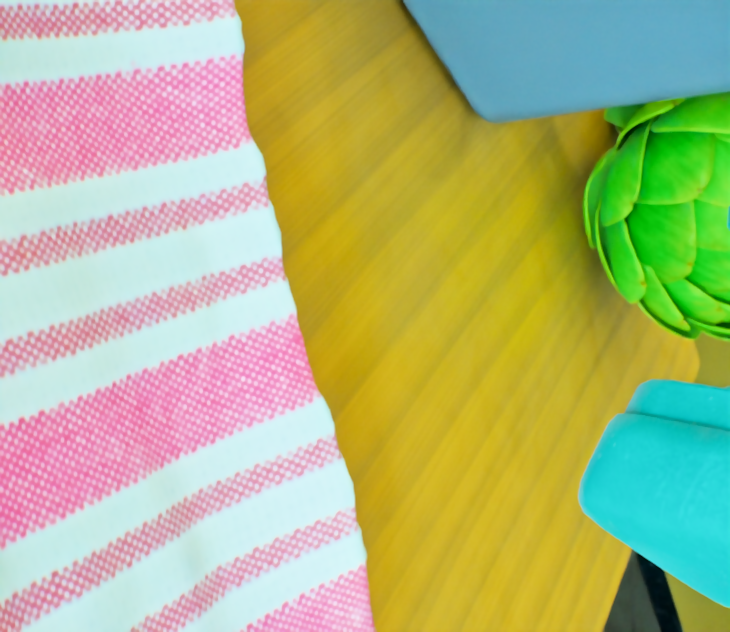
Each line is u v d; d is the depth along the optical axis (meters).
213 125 0.329
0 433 0.267
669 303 0.565
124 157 0.311
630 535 0.103
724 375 2.121
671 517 0.097
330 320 0.405
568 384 0.561
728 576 0.098
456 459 0.463
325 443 0.342
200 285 0.325
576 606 0.534
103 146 0.306
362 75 0.444
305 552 0.338
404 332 0.444
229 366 0.328
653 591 2.394
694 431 0.098
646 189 0.558
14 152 0.282
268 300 0.338
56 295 0.284
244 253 0.335
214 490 0.322
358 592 0.348
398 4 0.475
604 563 0.566
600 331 0.602
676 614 2.398
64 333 0.285
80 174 0.298
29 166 0.285
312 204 0.406
